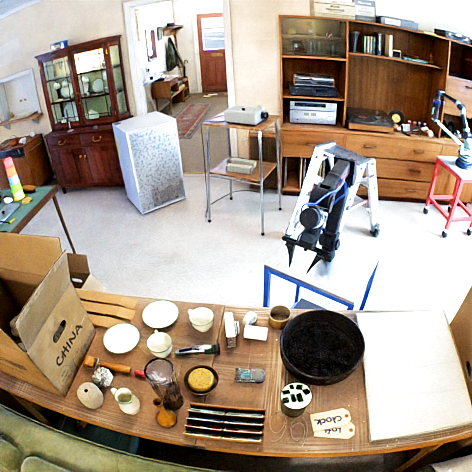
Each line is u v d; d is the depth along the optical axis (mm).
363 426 783
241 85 3111
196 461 1324
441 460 863
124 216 3177
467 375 886
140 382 966
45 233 3024
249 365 1010
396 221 2854
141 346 1087
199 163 4075
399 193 3021
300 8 2539
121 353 1061
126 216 3175
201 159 4174
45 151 3779
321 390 908
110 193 3598
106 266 2576
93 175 3462
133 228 2997
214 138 4792
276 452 755
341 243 1441
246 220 2997
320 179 2451
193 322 1142
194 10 6312
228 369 1002
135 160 2842
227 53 2917
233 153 3564
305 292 2240
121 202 3409
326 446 750
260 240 2748
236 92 3163
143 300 1269
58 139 3243
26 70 3179
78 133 3156
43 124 3634
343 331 1072
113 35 2905
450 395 776
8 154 3428
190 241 2790
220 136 4849
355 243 1434
